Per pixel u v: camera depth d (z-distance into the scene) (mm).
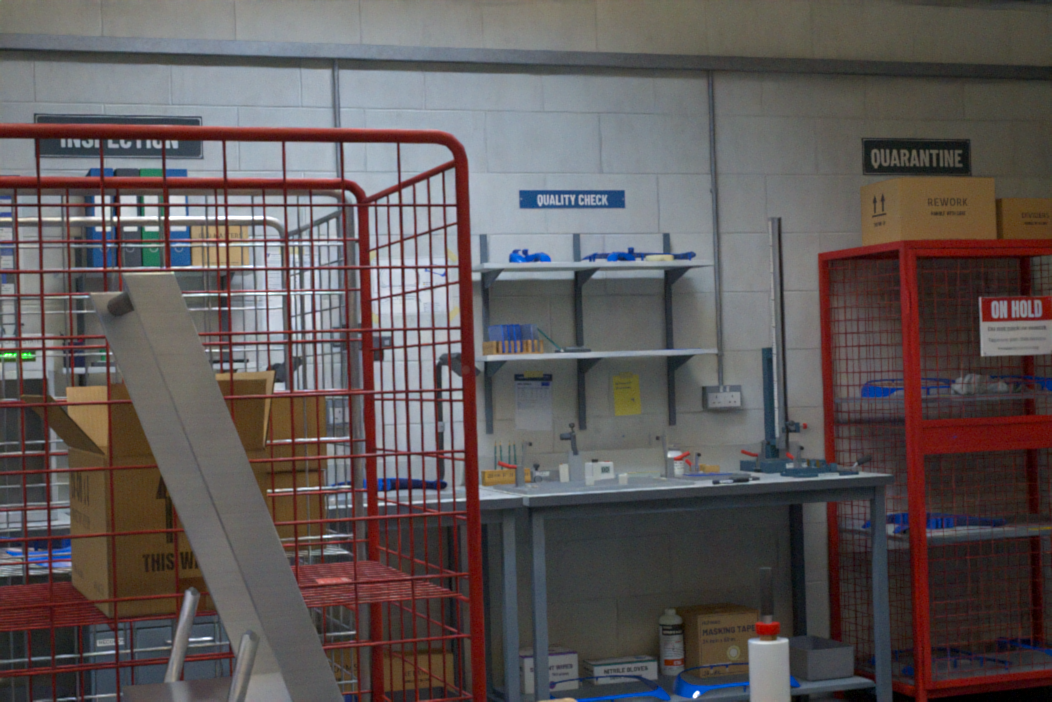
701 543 6498
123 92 5828
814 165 6690
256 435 2787
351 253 3567
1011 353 6185
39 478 5561
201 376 2030
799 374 6649
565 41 6360
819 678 6036
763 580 4428
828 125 6714
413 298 6147
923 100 6858
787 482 5816
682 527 6473
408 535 6123
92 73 5796
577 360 6320
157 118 5861
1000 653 6156
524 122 6300
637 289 6434
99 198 5511
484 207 6243
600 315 6382
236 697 2010
